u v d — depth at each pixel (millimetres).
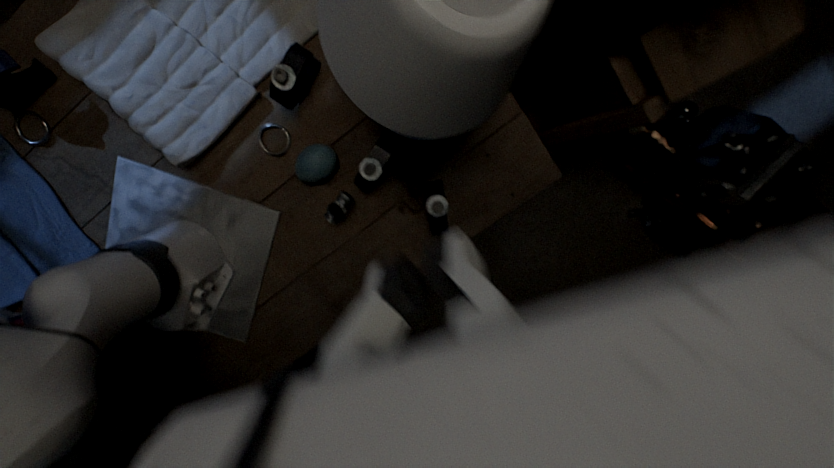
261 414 84
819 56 1280
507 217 1431
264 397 90
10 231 602
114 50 513
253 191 594
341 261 632
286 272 636
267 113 559
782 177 852
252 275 626
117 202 586
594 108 701
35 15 516
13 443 274
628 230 1456
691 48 489
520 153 583
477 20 208
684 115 870
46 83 532
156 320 546
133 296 434
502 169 590
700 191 1079
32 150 569
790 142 836
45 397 296
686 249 1429
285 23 516
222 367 690
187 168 581
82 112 554
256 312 658
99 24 503
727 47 470
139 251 475
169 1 503
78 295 377
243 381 700
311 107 558
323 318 664
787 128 1350
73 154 572
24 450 277
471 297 84
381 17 213
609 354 50
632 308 53
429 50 215
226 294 636
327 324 667
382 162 511
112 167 579
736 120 865
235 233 604
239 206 591
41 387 297
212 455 87
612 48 564
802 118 1341
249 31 516
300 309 657
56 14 516
